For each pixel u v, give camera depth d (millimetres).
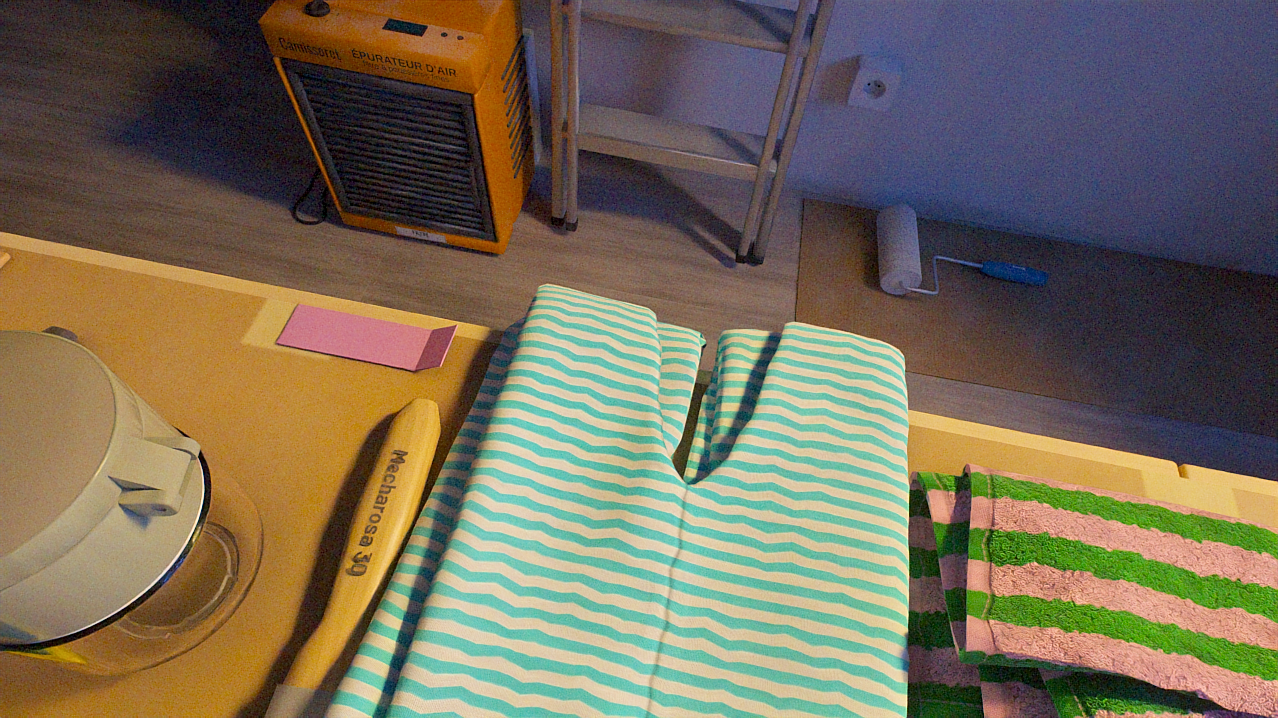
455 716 248
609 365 337
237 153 1519
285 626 283
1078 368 1380
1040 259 1527
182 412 328
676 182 1576
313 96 1163
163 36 1701
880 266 1427
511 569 280
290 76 1133
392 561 288
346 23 1072
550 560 286
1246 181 1383
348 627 271
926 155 1458
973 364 1366
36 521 180
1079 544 283
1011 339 1406
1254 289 1526
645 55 1385
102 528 195
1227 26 1161
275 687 271
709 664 273
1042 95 1309
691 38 1338
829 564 293
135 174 1466
